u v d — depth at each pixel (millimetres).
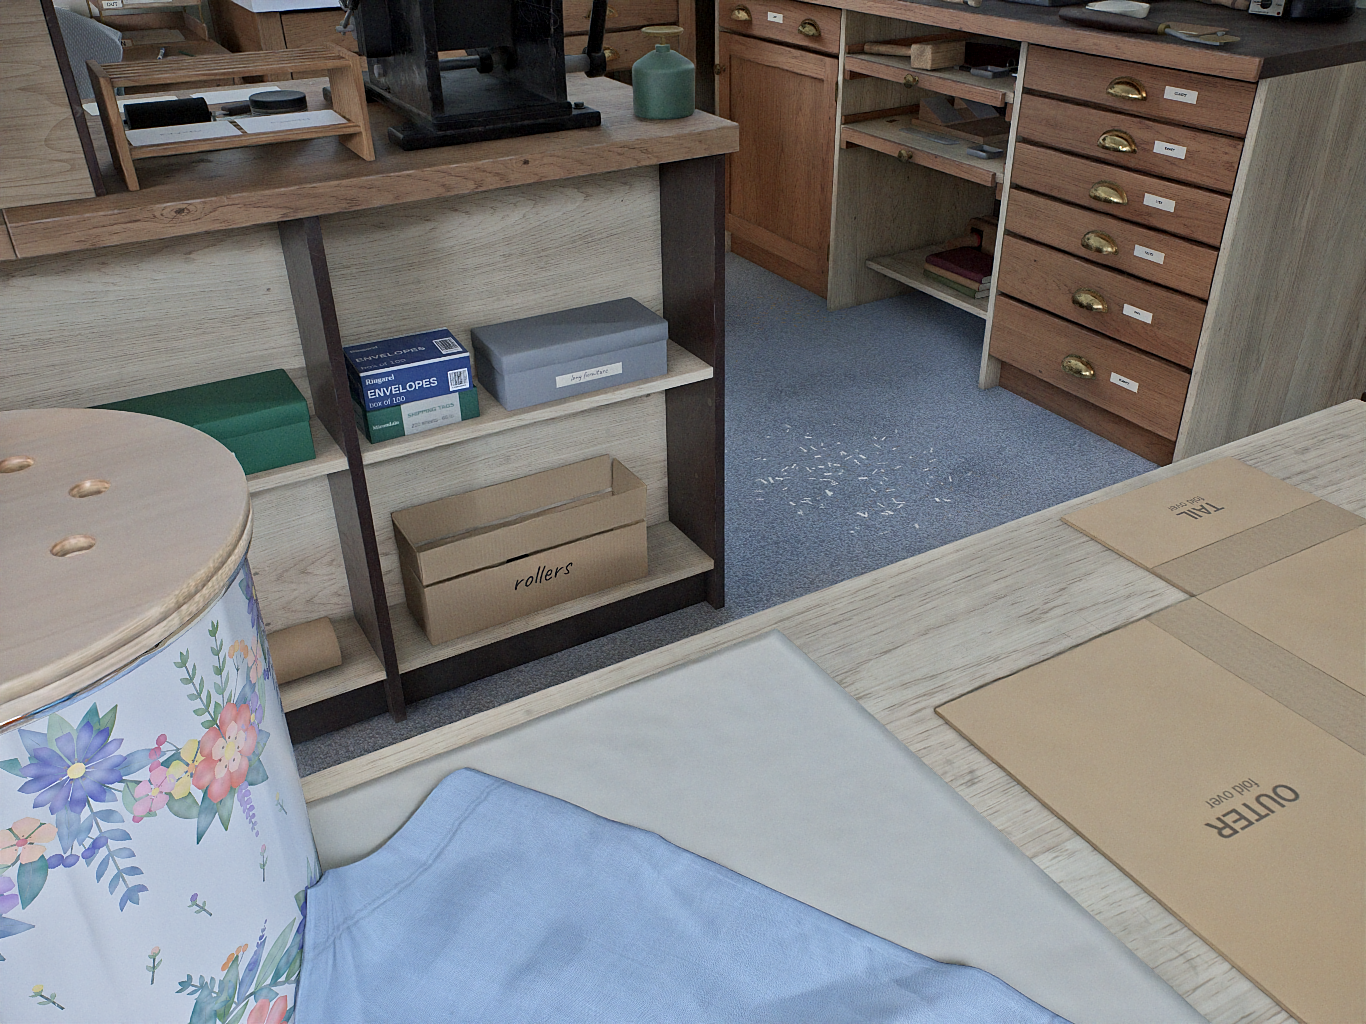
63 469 364
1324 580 675
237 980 367
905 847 506
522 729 575
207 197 1407
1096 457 2681
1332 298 2549
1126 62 2386
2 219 1331
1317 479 783
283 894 384
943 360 3175
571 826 514
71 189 1393
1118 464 2651
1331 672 603
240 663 347
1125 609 657
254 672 358
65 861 306
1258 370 2526
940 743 563
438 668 1951
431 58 1568
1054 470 2630
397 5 1602
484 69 1811
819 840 510
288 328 1720
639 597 2112
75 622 294
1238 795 528
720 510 2075
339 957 432
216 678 334
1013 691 592
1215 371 2447
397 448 1705
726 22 3579
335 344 1586
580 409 1838
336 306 1742
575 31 3471
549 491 2057
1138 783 535
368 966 445
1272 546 707
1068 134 2558
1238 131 2214
